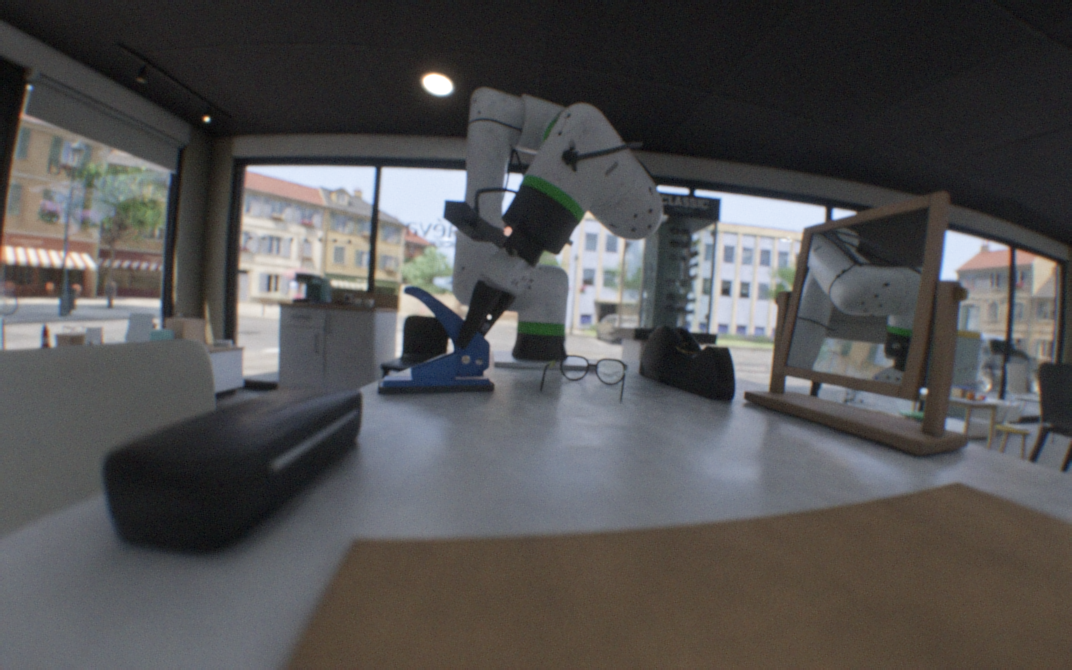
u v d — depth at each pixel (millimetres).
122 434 446
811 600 115
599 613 111
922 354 306
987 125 1637
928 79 1473
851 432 347
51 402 357
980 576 112
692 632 103
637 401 473
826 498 205
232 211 2831
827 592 118
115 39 1418
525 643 98
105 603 85
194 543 117
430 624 102
